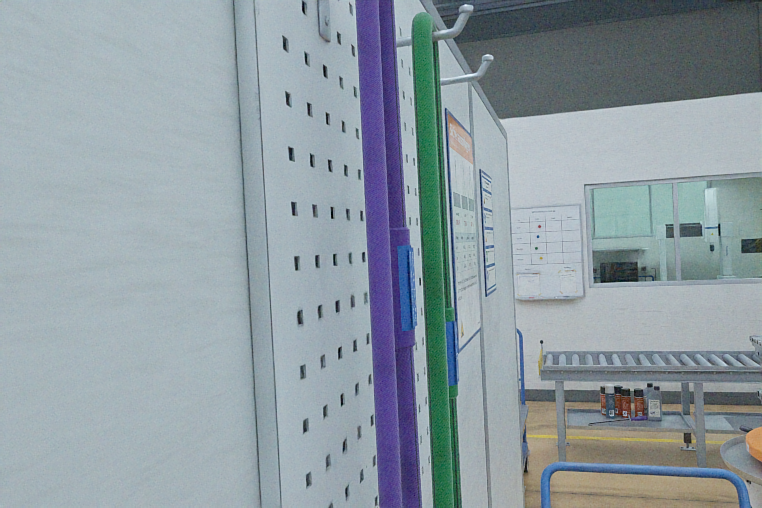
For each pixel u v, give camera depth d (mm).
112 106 292
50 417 249
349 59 576
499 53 10219
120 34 299
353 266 561
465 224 1274
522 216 6279
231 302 387
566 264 6175
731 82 9295
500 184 2057
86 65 277
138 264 305
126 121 301
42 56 253
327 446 483
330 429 491
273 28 424
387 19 517
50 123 256
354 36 593
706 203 8847
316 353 471
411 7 905
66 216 262
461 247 1212
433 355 654
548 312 6248
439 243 656
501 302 1923
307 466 446
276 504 406
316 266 520
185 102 349
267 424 406
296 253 444
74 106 269
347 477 522
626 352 4823
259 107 402
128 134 302
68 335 260
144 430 303
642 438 4992
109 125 289
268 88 413
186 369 339
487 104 1787
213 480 359
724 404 5830
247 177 405
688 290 5887
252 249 405
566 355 4940
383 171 473
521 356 4491
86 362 269
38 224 248
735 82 9280
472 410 1282
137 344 301
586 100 9868
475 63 10332
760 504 2880
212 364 363
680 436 4995
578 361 4670
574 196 6146
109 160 288
